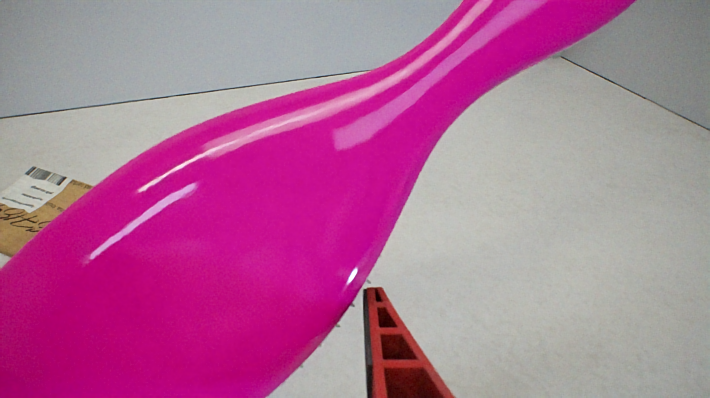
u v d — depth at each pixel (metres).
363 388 0.237
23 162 0.394
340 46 0.536
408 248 0.319
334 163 0.103
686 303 0.285
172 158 0.103
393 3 0.530
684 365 0.251
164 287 0.099
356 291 0.104
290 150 0.103
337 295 0.102
